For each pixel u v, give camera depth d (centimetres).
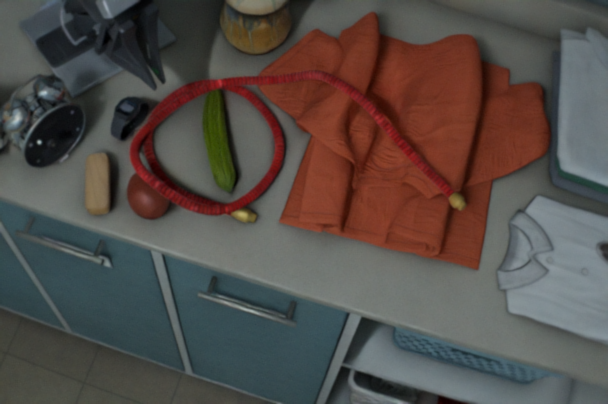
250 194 108.5
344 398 178.6
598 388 127.8
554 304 104.9
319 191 107.9
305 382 154.3
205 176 112.5
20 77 119.0
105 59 120.5
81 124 110.2
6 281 160.4
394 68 121.6
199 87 115.5
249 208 110.5
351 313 112.7
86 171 107.7
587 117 113.6
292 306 115.1
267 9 113.0
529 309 104.8
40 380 185.9
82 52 120.5
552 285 106.7
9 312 193.7
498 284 107.3
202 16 126.9
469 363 140.2
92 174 107.5
